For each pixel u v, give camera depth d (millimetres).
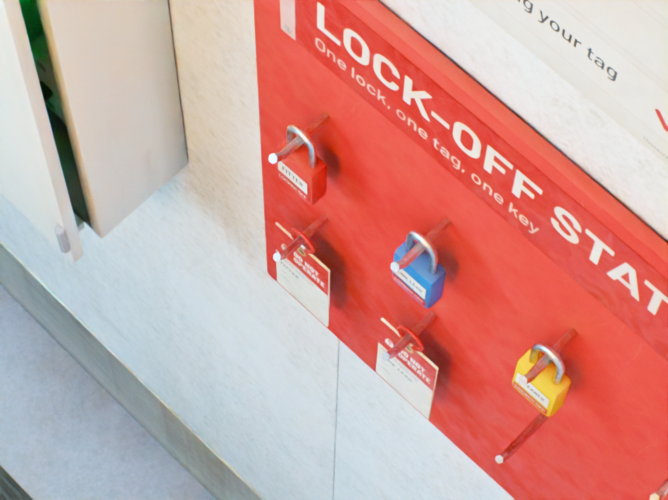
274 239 1533
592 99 977
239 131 1458
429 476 1721
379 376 1623
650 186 1004
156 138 1522
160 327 2141
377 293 1429
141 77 1423
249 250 1659
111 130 1445
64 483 2621
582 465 1346
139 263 2005
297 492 2194
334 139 1275
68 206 1478
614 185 1036
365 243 1372
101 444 2649
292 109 1297
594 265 1094
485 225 1179
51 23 1258
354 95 1195
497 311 1265
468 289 1278
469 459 1591
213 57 1387
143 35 1377
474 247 1218
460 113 1091
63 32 1278
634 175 1009
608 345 1160
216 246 1731
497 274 1219
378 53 1120
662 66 899
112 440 2652
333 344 1662
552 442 1361
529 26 975
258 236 1610
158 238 1872
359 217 1344
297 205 1430
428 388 1405
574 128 1026
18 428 2658
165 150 1553
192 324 2012
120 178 1520
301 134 1237
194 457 2518
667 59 891
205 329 1983
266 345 1838
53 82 1449
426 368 1376
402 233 1300
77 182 1585
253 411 2077
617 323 1127
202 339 2025
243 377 2002
